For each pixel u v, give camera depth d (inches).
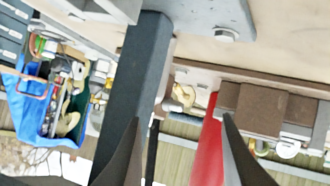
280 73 12.89
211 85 17.76
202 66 14.25
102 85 124.47
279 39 9.13
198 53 13.15
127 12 7.32
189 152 210.03
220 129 21.23
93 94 124.64
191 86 22.77
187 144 208.47
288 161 189.26
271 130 13.78
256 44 10.12
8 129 217.50
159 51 8.60
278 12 7.39
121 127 8.22
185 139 210.65
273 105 13.91
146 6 8.28
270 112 13.91
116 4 6.87
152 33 8.34
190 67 14.47
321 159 183.26
